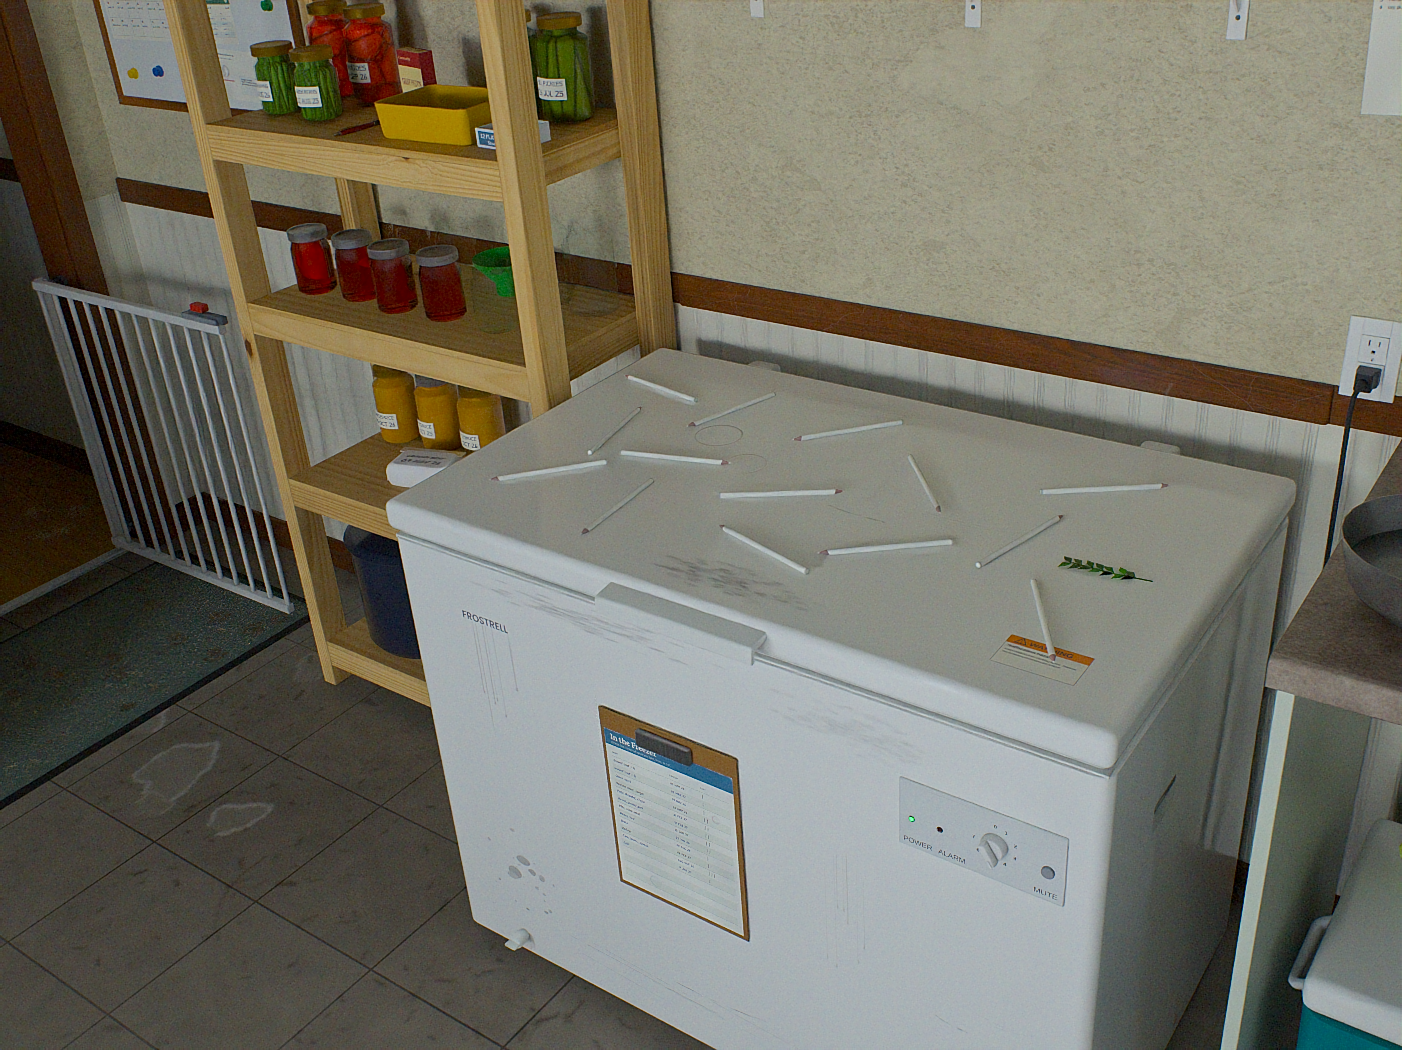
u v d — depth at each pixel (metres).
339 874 2.579
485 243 2.767
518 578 1.912
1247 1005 1.720
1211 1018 2.165
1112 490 1.892
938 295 2.219
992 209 2.101
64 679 3.201
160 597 3.501
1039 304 2.123
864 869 1.750
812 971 1.902
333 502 2.811
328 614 3.049
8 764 2.930
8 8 3.104
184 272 3.437
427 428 2.886
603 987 2.241
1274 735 1.510
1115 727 1.450
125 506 3.757
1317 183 1.816
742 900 1.915
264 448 3.567
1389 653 1.428
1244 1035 1.760
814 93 2.194
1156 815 1.667
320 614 3.030
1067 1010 1.647
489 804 2.205
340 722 2.997
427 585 2.046
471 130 2.234
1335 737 1.810
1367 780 2.143
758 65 2.231
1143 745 1.540
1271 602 1.945
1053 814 1.529
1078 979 1.615
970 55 2.017
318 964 2.385
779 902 1.880
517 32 2.060
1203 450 2.068
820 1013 1.932
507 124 2.094
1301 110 1.790
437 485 2.044
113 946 2.454
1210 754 1.845
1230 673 1.830
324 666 3.110
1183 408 2.058
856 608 1.679
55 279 3.434
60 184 3.295
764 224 2.357
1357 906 1.835
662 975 2.125
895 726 1.612
